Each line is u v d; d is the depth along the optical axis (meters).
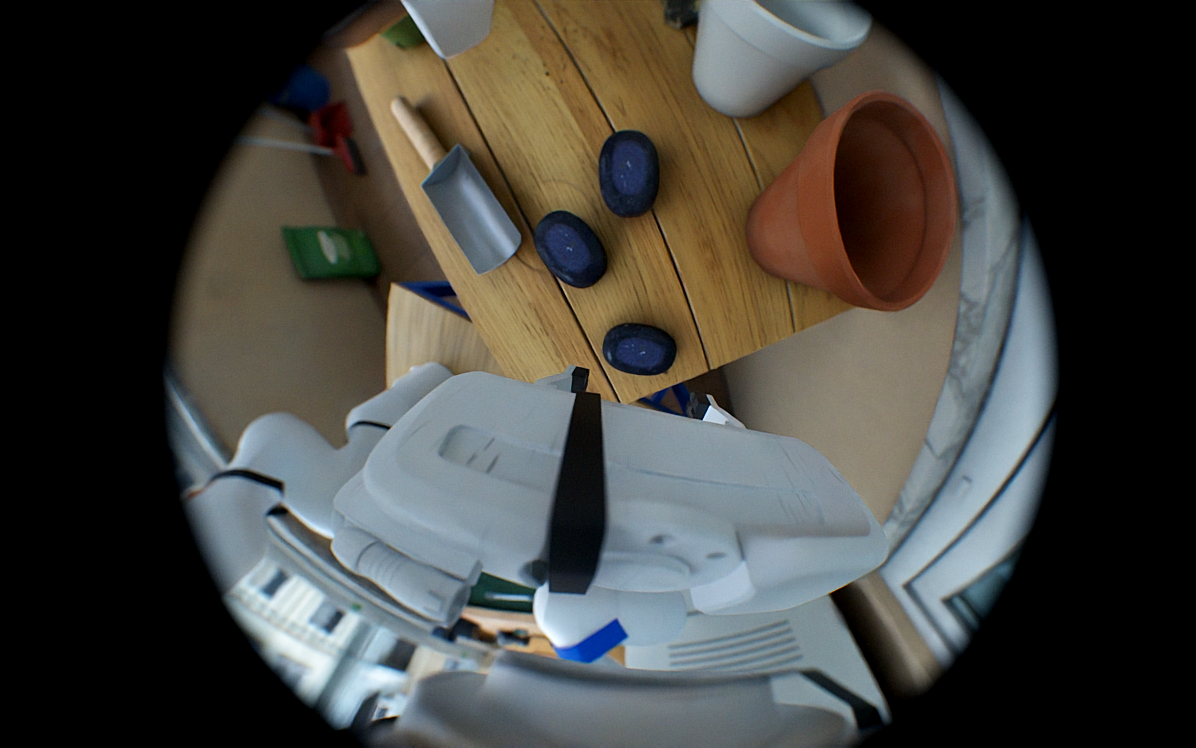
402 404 0.351
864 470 0.281
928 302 0.126
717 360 0.243
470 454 0.063
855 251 0.139
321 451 0.201
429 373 0.441
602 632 0.219
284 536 0.328
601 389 0.264
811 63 0.059
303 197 0.525
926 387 0.150
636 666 0.361
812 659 0.231
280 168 0.393
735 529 0.053
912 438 0.179
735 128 0.145
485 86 0.129
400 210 0.772
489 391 0.089
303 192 0.522
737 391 0.902
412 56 0.101
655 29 0.103
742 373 0.769
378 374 0.832
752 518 0.059
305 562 0.349
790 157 0.149
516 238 0.182
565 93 0.137
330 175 0.640
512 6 0.087
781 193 0.115
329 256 0.609
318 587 0.348
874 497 0.261
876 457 0.249
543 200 0.183
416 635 0.526
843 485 0.067
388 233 0.814
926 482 0.145
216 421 0.225
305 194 0.533
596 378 0.258
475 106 0.138
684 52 0.113
